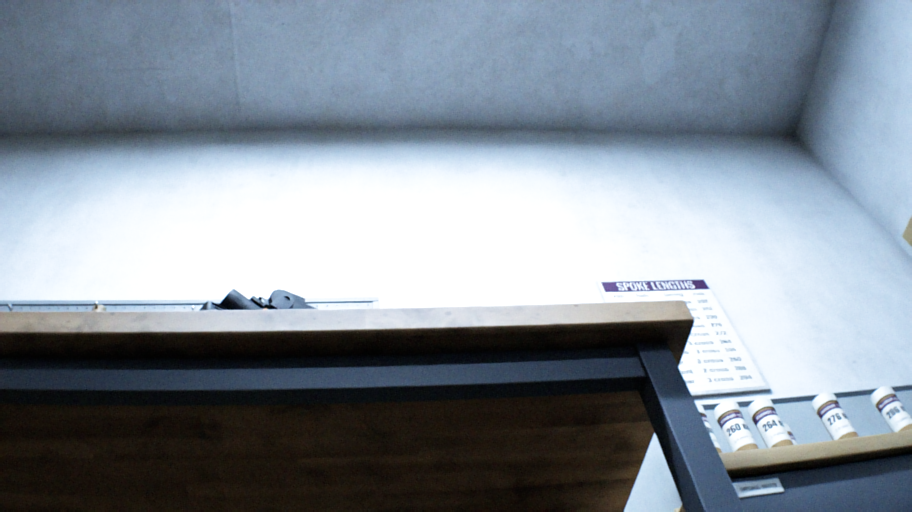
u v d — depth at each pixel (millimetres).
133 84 2311
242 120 2440
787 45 2474
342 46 2324
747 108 2618
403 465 896
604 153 2470
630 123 2610
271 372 740
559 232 2045
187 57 2281
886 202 2174
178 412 799
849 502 776
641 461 949
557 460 924
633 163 2424
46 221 1938
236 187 2144
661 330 799
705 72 2512
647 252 1989
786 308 1814
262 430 830
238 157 2298
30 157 2237
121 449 830
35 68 2227
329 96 2425
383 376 746
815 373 1614
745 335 1718
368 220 2037
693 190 2298
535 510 991
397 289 1790
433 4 2272
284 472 882
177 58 2278
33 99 2291
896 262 2027
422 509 960
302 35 2286
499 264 1902
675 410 721
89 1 2123
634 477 970
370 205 2103
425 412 838
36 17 2126
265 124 2460
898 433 851
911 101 2031
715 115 2624
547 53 2414
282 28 2263
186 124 2423
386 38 2324
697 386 1552
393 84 2425
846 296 1871
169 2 2164
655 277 1895
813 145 2584
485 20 2322
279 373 739
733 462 810
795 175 2443
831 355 1669
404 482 918
